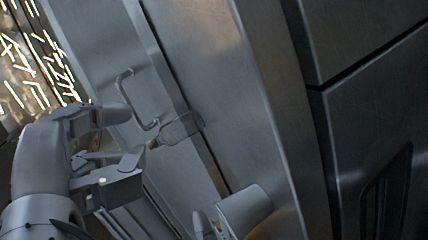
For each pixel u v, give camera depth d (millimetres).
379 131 258
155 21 345
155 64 401
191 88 358
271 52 159
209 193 545
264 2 148
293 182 201
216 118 316
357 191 272
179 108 438
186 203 671
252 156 260
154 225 836
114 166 184
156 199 776
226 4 144
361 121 237
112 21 399
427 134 331
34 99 4276
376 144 262
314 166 206
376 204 322
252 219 272
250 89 180
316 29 184
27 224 90
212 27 181
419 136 317
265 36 155
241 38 152
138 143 629
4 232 87
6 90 3269
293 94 176
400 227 387
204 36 206
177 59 343
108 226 763
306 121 188
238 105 220
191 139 462
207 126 395
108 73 515
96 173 166
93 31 457
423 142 331
